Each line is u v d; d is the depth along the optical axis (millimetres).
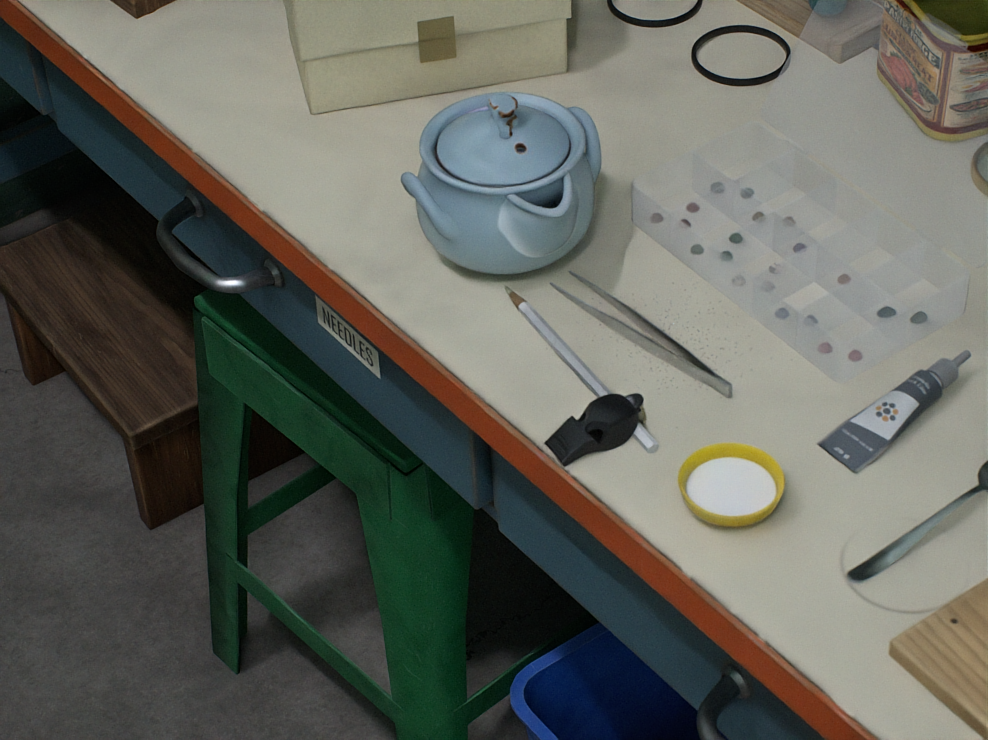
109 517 2237
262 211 1370
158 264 2280
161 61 1494
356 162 1400
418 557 1699
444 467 1382
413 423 1390
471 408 1241
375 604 2134
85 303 2239
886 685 1070
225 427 1852
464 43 1428
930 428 1200
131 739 2026
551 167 1267
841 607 1108
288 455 2279
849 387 1226
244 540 2025
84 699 2064
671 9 1512
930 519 1138
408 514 1667
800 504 1162
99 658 2100
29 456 2308
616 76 1457
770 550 1139
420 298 1300
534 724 1615
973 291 1281
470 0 1404
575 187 1274
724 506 1150
